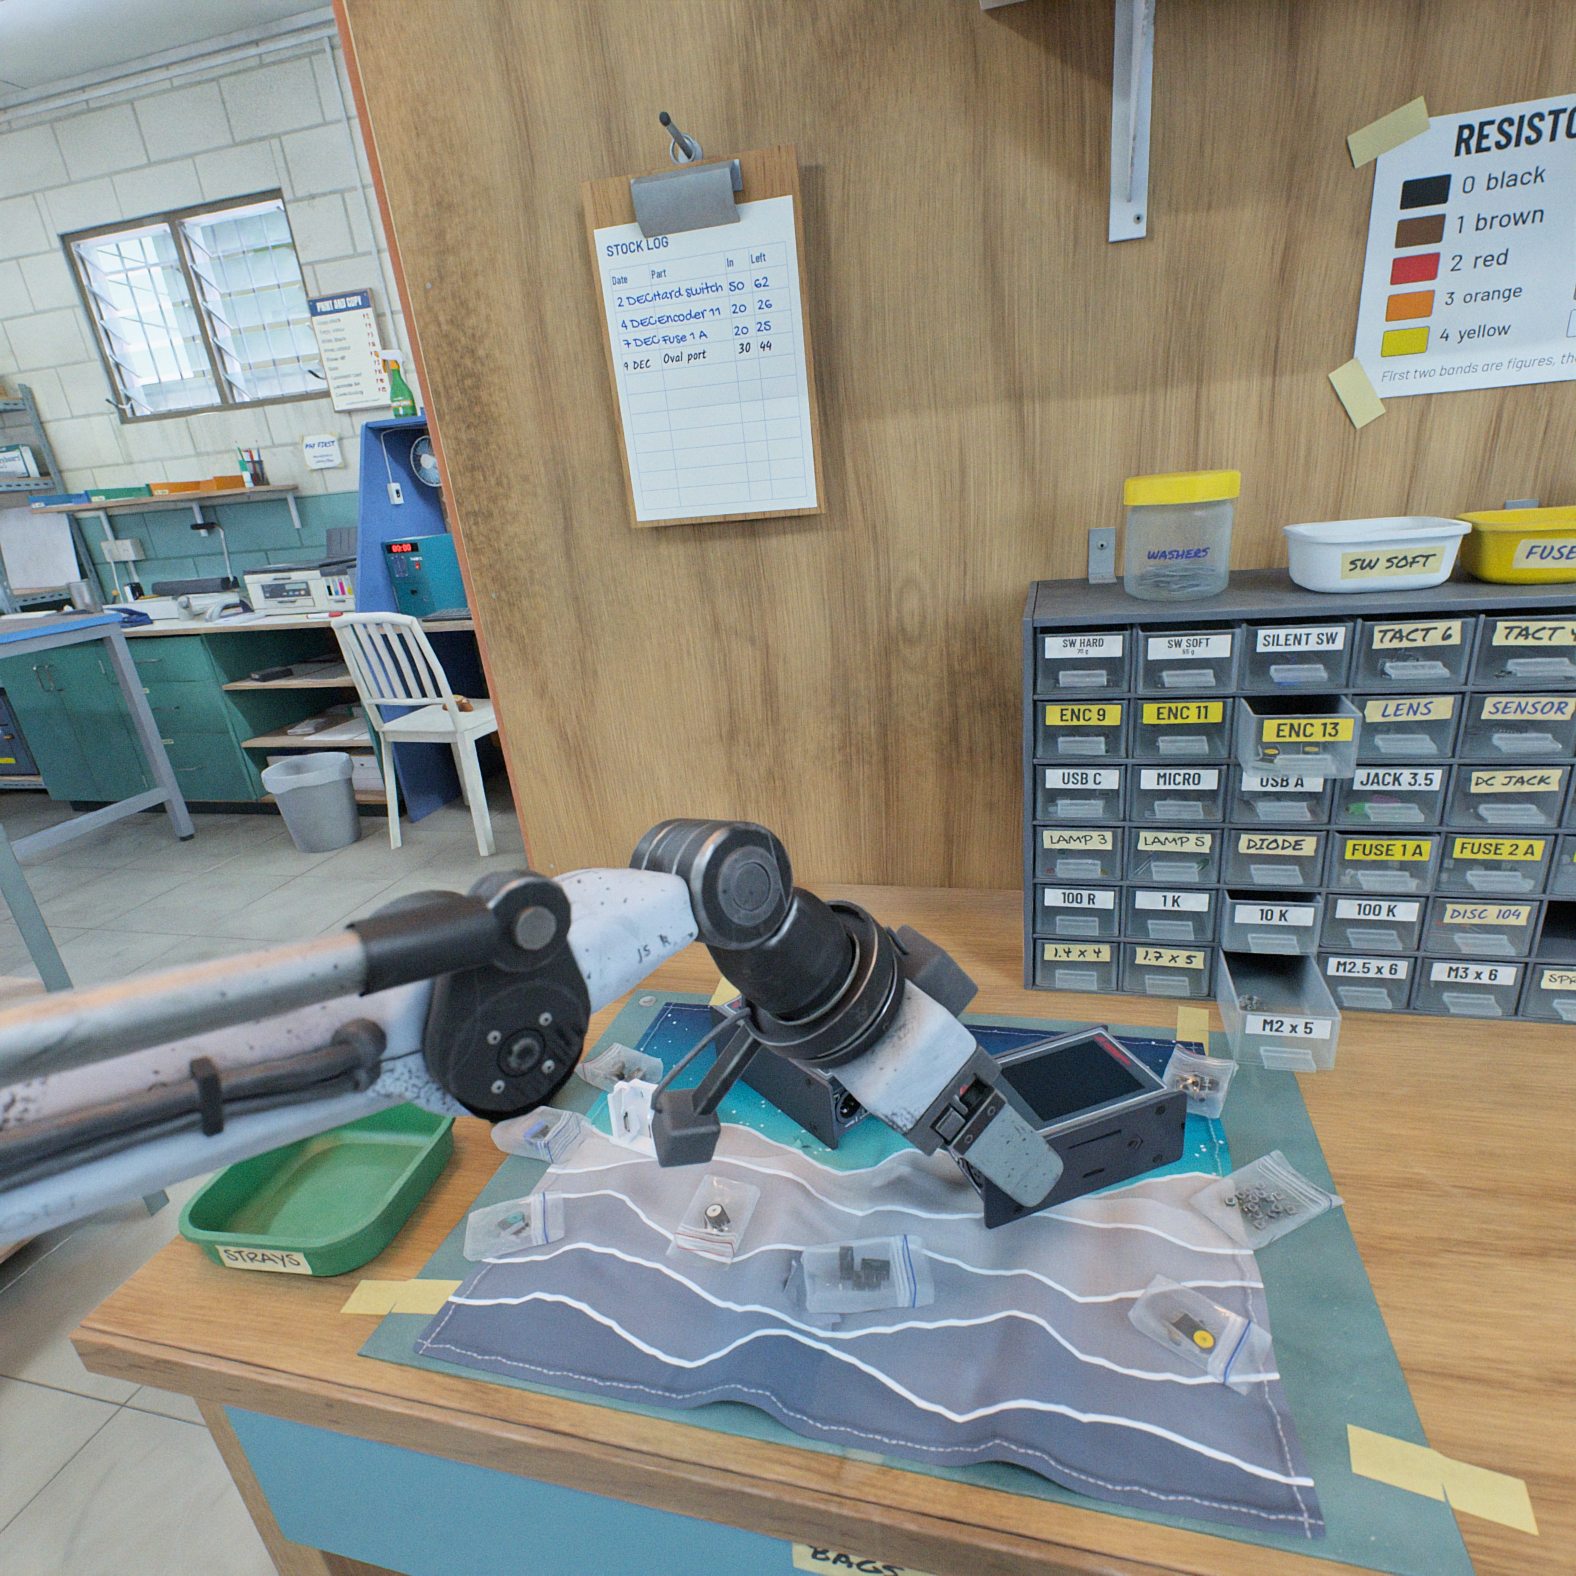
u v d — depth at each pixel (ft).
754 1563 1.211
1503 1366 1.157
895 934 1.278
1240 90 1.765
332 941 0.644
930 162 1.937
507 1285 1.400
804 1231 1.428
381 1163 1.689
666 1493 1.145
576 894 0.948
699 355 2.152
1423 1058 1.714
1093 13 1.778
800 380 2.115
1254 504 2.022
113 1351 1.378
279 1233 1.547
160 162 10.964
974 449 2.126
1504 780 1.635
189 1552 3.535
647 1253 1.434
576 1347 1.289
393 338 11.006
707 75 1.982
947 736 2.405
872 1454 1.118
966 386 2.081
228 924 8.926
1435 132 1.712
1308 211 1.807
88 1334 1.397
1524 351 1.800
